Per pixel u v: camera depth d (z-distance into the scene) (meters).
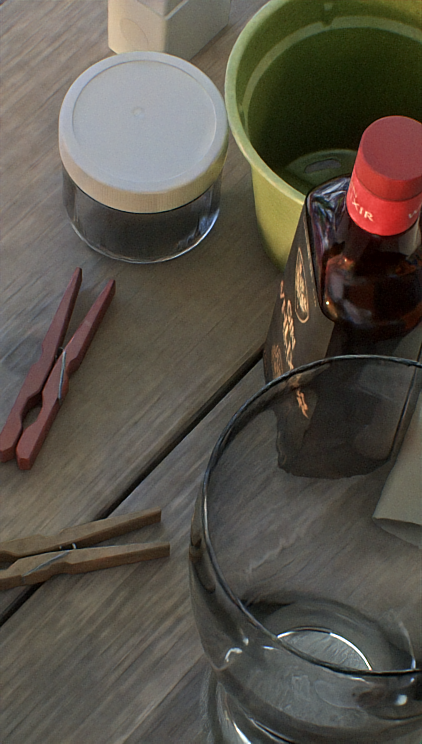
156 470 0.674
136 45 0.728
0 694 0.640
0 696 0.639
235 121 0.631
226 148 0.672
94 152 0.663
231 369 0.692
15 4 0.750
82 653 0.647
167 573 0.659
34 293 0.700
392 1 0.664
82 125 0.667
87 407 0.683
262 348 0.698
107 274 0.705
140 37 0.722
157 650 0.648
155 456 0.679
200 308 0.701
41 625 0.650
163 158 0.663
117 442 0.678
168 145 0.665
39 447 0.671
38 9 0.749
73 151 0.662
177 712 0.640
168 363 0.691
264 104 0.676
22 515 0.666
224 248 0.711
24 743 0.634
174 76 0.676
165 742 0.636
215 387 0.689
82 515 0.667
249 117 0.659
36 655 0.646
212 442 0.679
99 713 0.639
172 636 0.651
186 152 0.664
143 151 0.664
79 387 0.686
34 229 0.711
